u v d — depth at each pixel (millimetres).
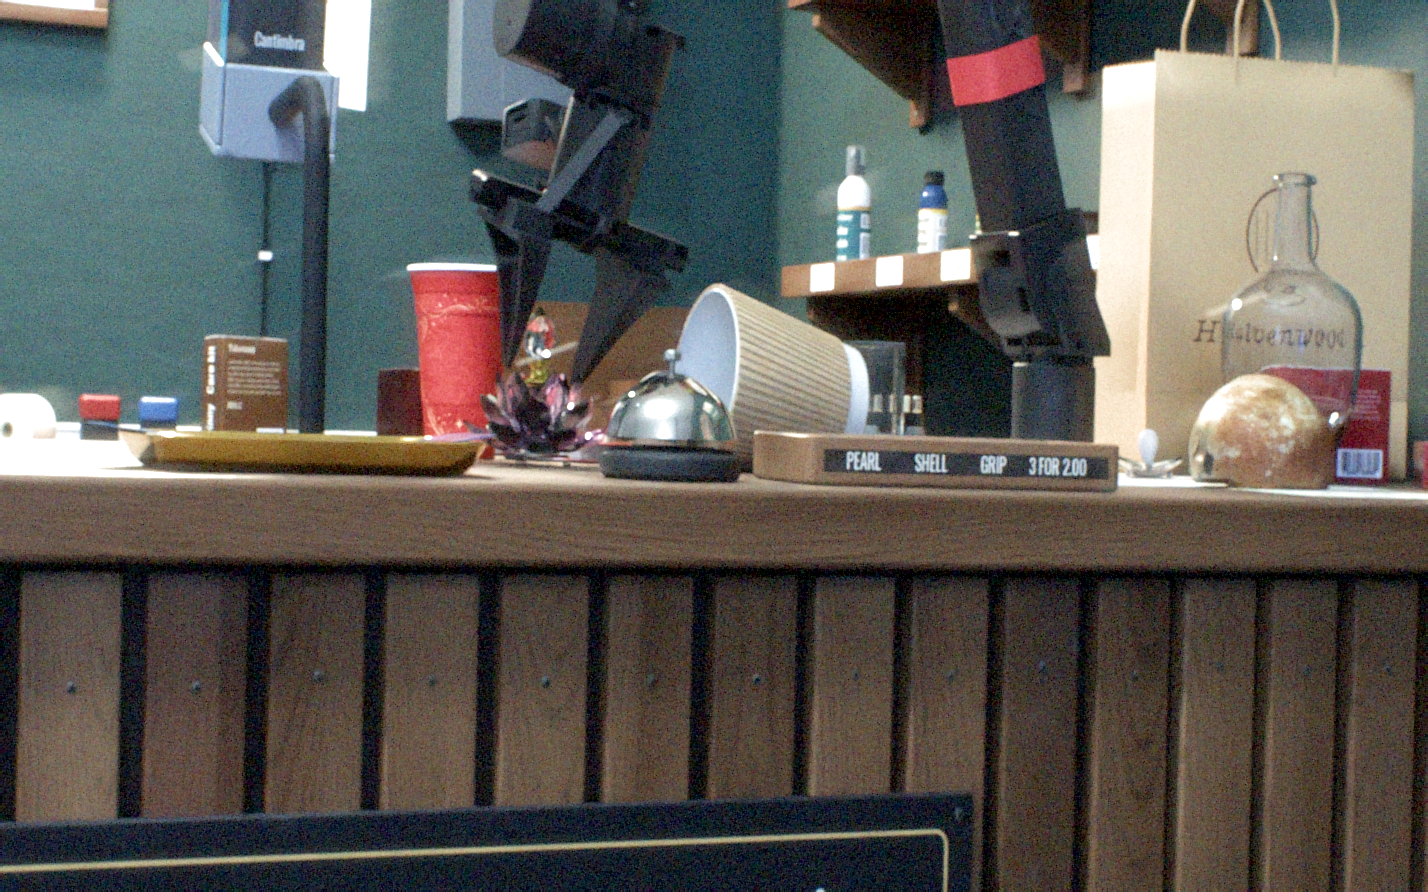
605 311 1539
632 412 1325
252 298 3176
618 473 1324
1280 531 1394
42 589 1139
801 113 3355
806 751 1307
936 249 2679
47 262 3073
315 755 1192
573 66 1465
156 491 1143
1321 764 1428
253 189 3173
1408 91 1935
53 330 3077
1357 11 2149
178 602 1164
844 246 2883
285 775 1186
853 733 1307
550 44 1451
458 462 1260
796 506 1273
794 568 1277
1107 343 1652
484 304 1609
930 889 1318
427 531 1195
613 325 1528
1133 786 1378
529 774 1235
